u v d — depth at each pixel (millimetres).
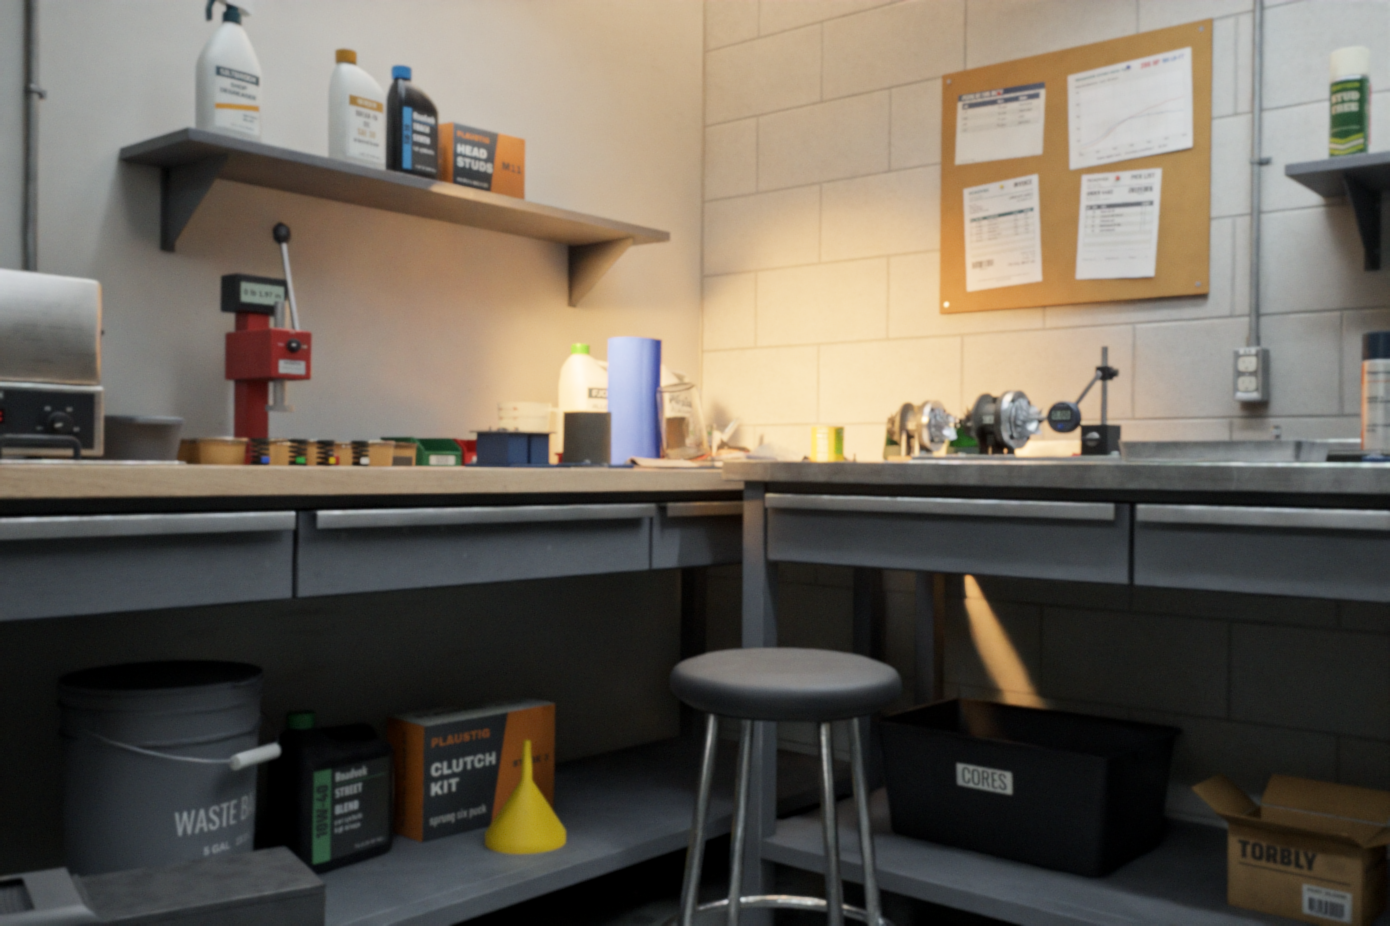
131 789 1888
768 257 3381
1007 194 2929
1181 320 2688
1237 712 2610
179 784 1908
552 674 3115
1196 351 2667
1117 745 2535
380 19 2725
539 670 3083
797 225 3321
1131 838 2336
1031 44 2909
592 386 2961
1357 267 2474
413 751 2444
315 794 2218
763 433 3387
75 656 2254
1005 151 2934
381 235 2730
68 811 1930
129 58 2318
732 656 1958
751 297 3416
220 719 1947
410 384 2790
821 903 2093
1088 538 2050
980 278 2971
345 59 2442
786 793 2813
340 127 2429
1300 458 1885
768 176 3383
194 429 2416
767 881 2484
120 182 2307
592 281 3103
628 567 2400
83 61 2257
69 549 1625
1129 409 2757
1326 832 1964
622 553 2387
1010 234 2923
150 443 2024
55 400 1858
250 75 2275
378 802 2327
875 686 1816
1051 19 2878
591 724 3218
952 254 3019
